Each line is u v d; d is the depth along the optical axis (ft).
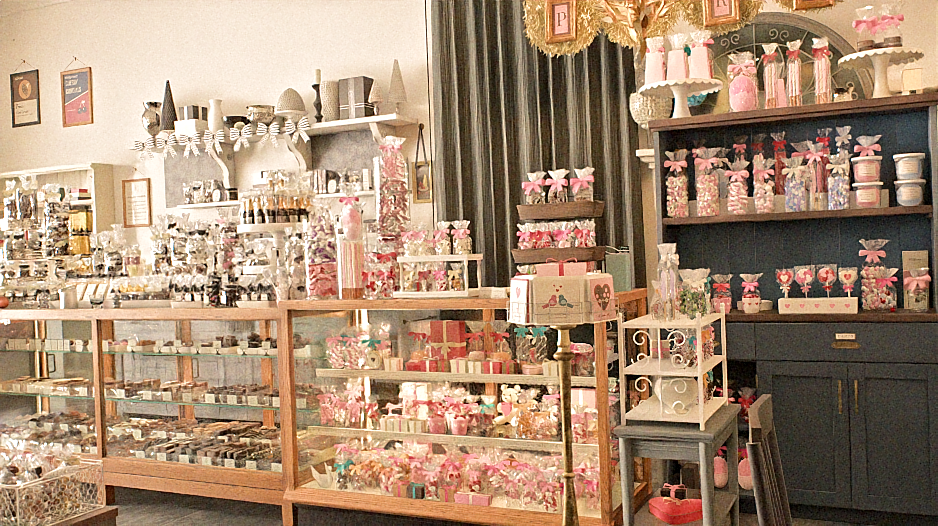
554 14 15.315
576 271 9.626
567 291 9.305
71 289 14.983
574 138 17.739
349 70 20.539
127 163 23.751
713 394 13.785
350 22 20.489
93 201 23.425
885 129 12.591
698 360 10.067
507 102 18.290
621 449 10.381
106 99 24.029
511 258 18.361
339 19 20.621
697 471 12.164
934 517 11.710
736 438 11.510
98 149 24.218
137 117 23.541
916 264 12.297
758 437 5.314
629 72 17.122
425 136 19.702
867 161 11.983
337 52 20.672
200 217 22.671
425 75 19.657
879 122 12.623
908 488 11.655
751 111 12.395
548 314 9.305
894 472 11.723
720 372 13.727
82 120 24.433
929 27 15.264
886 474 11.766
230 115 22.140
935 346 11.444
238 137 20.886
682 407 10.530
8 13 25.608
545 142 17.990
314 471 12.631
